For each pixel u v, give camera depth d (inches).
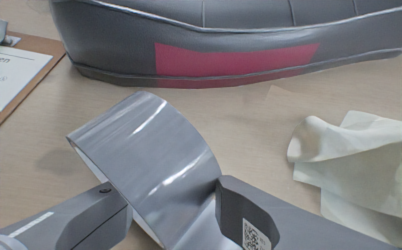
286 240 2.60
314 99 10.61
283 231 2.79
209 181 4.75
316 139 7.35
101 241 3.68
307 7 9.63
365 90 11.42
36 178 7.06
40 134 8.01
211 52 8.52
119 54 8.20
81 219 3.17
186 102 9.66
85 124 4.71
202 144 4.60
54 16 8.01
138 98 4.98
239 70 9.53
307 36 9.47
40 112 8.58
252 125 9.26
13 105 8.51
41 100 8.93
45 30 11.72
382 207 7.02
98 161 3.81
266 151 8.55
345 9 9.86
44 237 2.55
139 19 7.55
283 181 7.87
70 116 8.61
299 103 10.34
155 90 9.91
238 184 4.50
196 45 8.29
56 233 2.63
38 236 2.56
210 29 8.12
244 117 9.48
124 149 4.00
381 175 7.41
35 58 10.13
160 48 8.13
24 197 6.68
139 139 4.16
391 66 13.01
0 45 10.48
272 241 3.09
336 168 8.06
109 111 4.85
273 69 10.19
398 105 10.97
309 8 9.63
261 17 8.94
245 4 9.06
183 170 4.28
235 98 10.11
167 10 7.94
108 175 3.71
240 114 9.56
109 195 3.81
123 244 6.21
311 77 11.61
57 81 9.63
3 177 6.97
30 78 9.37
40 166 7.30
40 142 7.82
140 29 7.67
